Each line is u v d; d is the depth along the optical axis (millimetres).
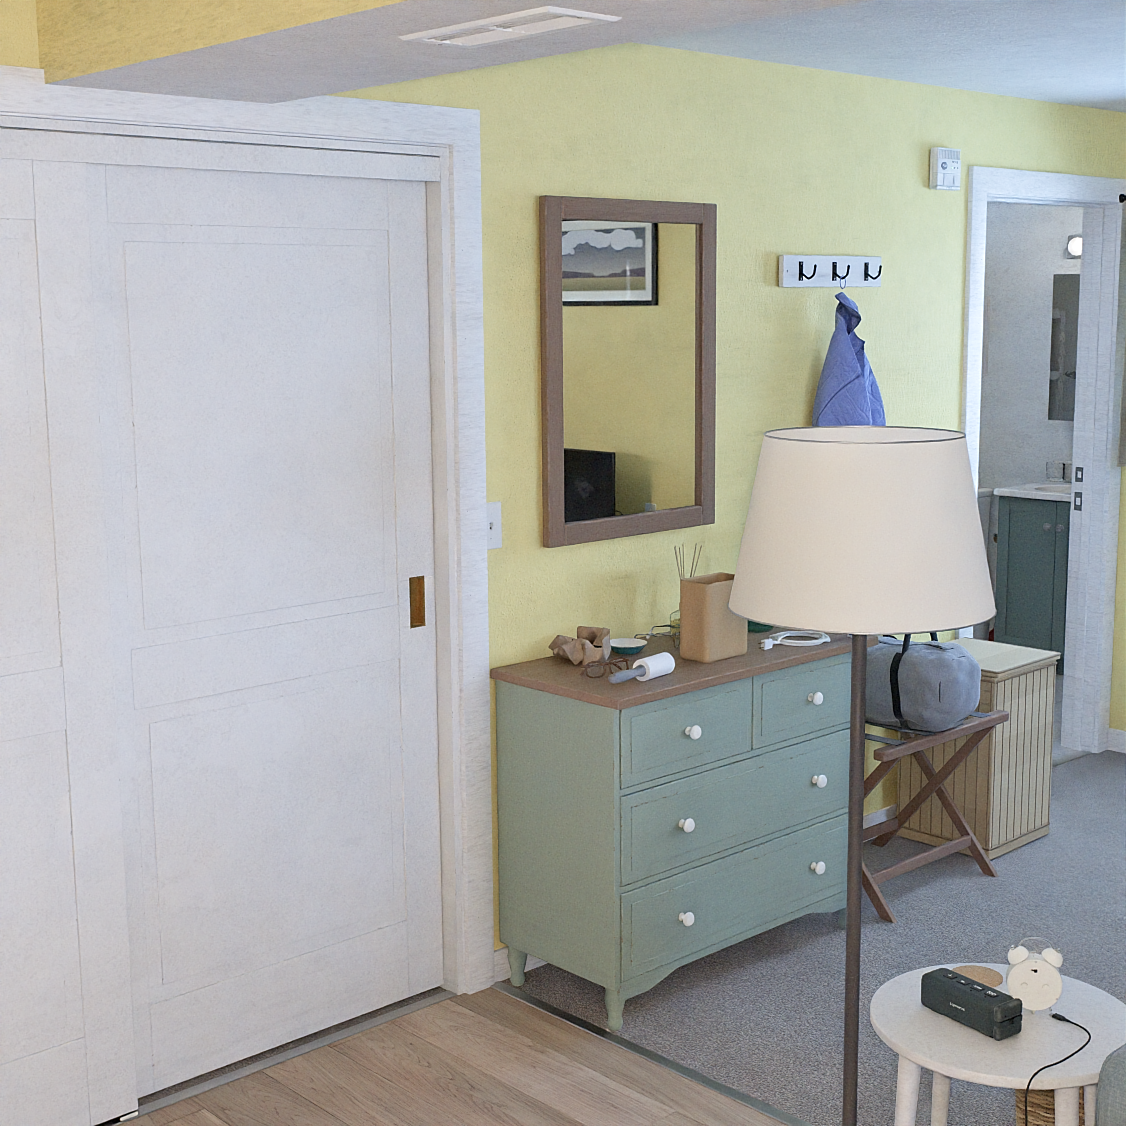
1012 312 7800
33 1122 3281
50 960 3270
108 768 3307
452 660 3891
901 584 2151
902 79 4811
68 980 3307
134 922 3437
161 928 3487
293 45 2602
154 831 3453
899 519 2154
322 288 3586
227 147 3325
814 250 4650
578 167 3991
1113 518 5978
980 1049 2625
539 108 3884
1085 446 5967
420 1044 3762
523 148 3864
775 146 4484
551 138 3920
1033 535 7293
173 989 3530
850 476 2161
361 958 3870
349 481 3694
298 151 3442
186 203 3332
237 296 3442
